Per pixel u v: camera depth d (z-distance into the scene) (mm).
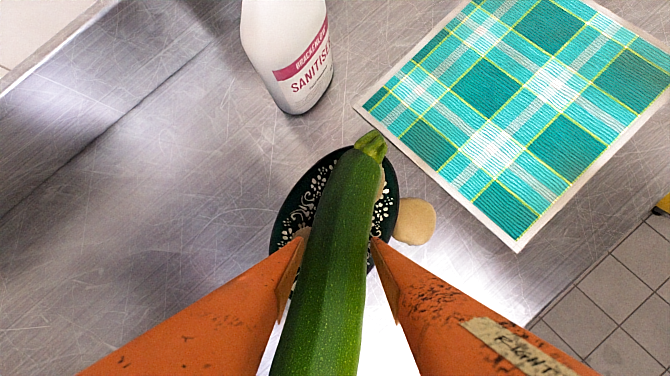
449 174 285
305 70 252
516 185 275
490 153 284
